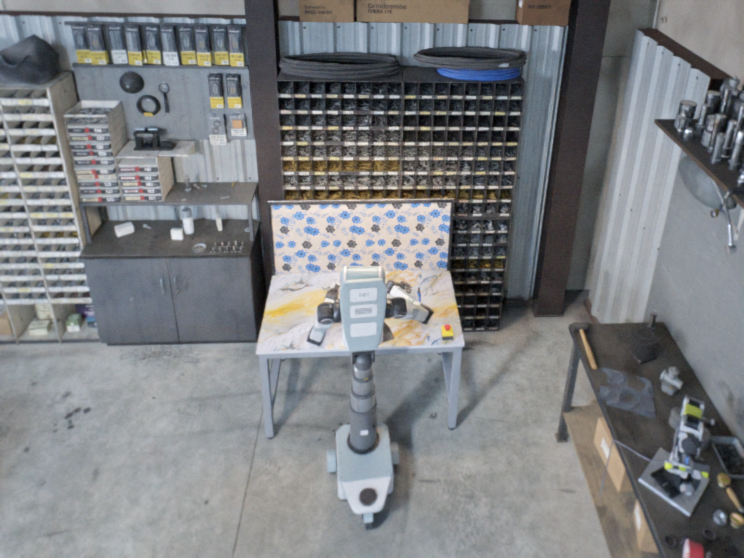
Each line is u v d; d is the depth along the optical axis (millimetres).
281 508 3529
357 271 3307
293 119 4181
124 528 3393
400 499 3605
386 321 3909
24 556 3241
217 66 4166
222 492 3603
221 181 4579
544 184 4784
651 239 3987
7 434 3901
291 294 4113
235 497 3579
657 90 3974
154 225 4565
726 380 3080
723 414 3104
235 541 3353
